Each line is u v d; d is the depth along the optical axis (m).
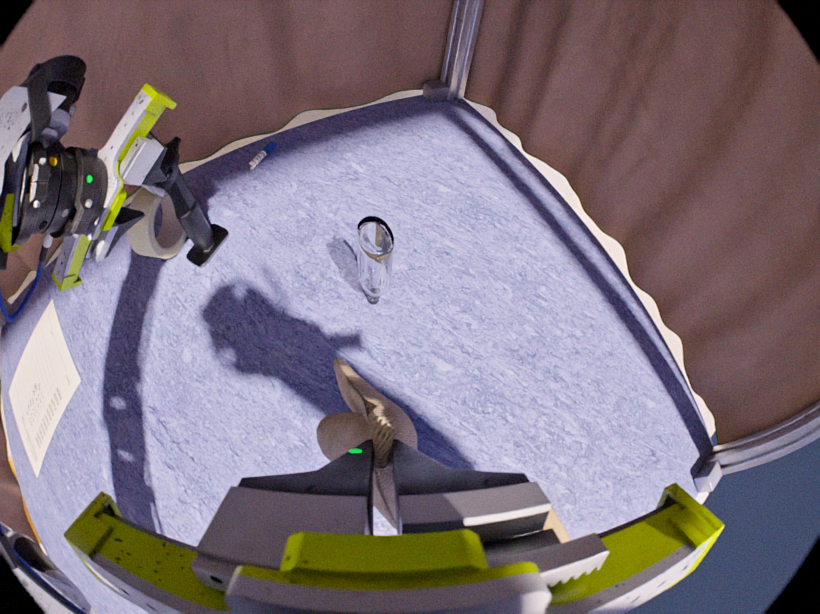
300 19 0.408
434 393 0.386
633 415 0.385
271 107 0.512
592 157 0.475
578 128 0.477
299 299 0.423
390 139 0.566
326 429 0.163
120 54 0.259
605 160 0.446
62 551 0.165
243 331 0.398
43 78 0.052
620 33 0.295
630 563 0.051
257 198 0.489
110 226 0.192
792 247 0.186
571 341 0.427
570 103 0.454
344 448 0.154
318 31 0.438
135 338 0.375
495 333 0.424
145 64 0.309
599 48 0.344
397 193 0.510
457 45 0.520
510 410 0.383
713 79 0.204
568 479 0.347
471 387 0.392
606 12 0.286
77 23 0.123
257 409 0.360
